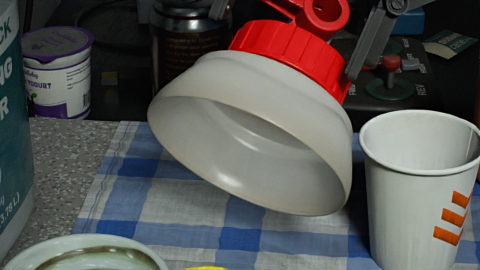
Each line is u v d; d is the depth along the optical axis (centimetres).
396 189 59.2
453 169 57.8
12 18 61.4
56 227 67.2
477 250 64.8
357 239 66.0
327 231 66.7
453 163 63.9
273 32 57.3
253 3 110.8
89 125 79.0
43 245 61.1
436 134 64.1
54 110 90.4
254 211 68.7
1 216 62.2
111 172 72.8
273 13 113.4
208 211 68.6
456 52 103.9
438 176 58.1
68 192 70.9
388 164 58.4
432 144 64.4
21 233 66.6
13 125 62.8
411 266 61.8
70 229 67.0
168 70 84.6
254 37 57.8
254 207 69.1
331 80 57.6
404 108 87.4
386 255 62.3
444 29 109.9
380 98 88.3
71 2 116.3
